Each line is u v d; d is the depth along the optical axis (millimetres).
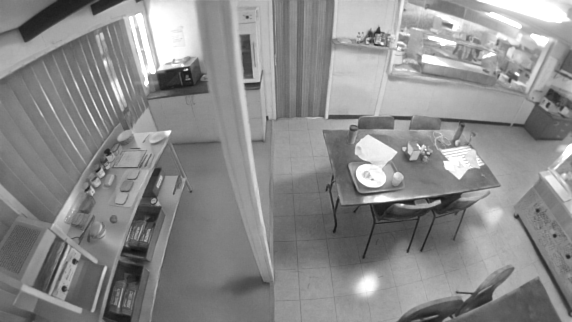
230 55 544
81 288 841
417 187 1666
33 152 934
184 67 2541
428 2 4585
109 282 946
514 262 1628
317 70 3136
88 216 1261
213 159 3003
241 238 2159
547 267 1452
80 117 1420
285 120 3663
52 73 1044
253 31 2249
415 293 1644
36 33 779
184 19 2471
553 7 531
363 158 1922
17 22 628
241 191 910
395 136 2162
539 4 601
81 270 916
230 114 662
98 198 1394
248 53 2692
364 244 2083
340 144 2066
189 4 2339
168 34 2580
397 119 3720
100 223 1163
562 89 2804
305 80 3250
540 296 804
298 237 2172
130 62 2214
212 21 472
